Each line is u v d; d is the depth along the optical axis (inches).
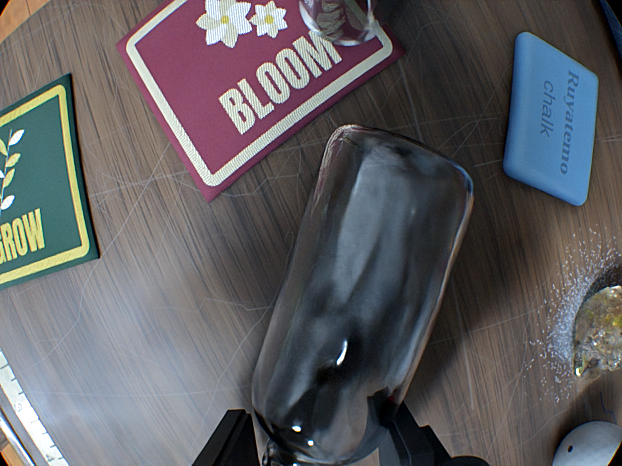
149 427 4.26
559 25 3.91
